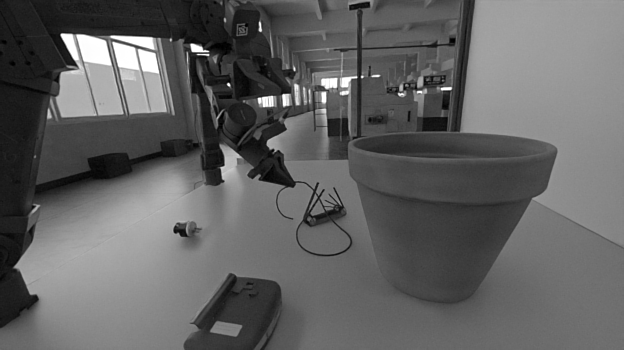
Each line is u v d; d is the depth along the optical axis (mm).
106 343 315
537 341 288
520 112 711
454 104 1067
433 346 289
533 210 607
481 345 287
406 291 362
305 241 524
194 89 772
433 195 262
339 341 301
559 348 279
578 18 531
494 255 311
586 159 515
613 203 463
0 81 313
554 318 316
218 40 431
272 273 430
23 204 346
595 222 497
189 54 704
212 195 834
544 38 623
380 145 460
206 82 371
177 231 562
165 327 334
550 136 606
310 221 575
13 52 302
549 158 254
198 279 425
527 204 285
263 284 355
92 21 356
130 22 370
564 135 567
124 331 331
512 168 241
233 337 276
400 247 328
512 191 249
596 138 494
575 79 539
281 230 576
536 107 650
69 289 417
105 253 520
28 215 351
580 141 528
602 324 305
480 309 335
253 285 350
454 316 327
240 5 377
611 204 467
